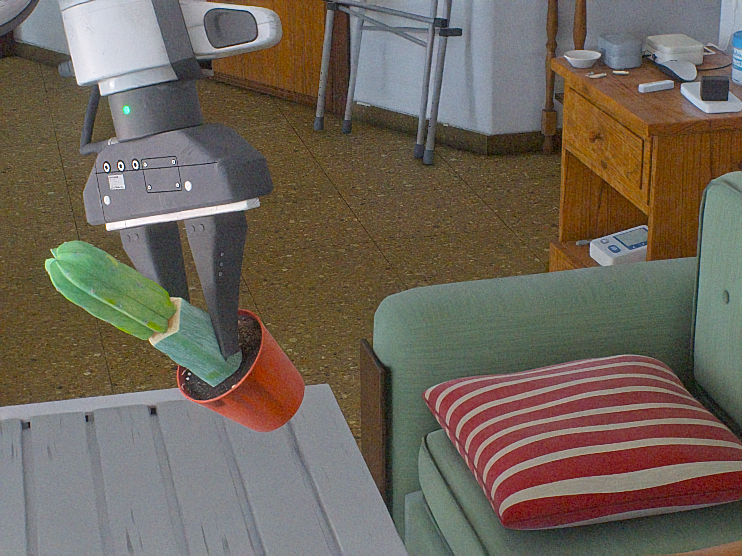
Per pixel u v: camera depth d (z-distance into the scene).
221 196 0.936
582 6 4.718
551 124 5.093
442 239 4.440
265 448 1.385
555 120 5.092
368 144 5.276
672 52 3.020
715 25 5.178
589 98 2.993
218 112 5.652
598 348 2.559
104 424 1.431
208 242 0.962
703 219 2.448
